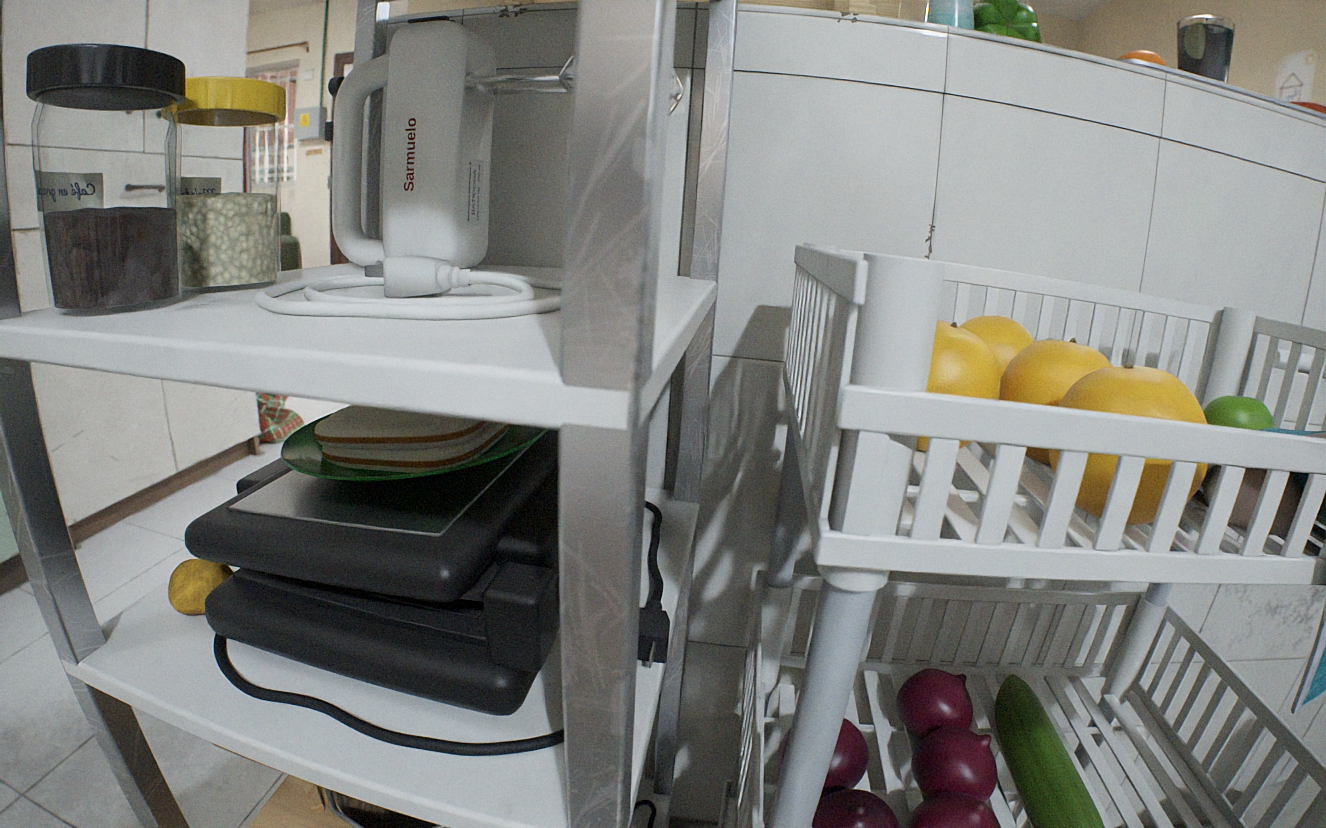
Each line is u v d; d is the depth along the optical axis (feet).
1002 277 1.383
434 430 1.026
